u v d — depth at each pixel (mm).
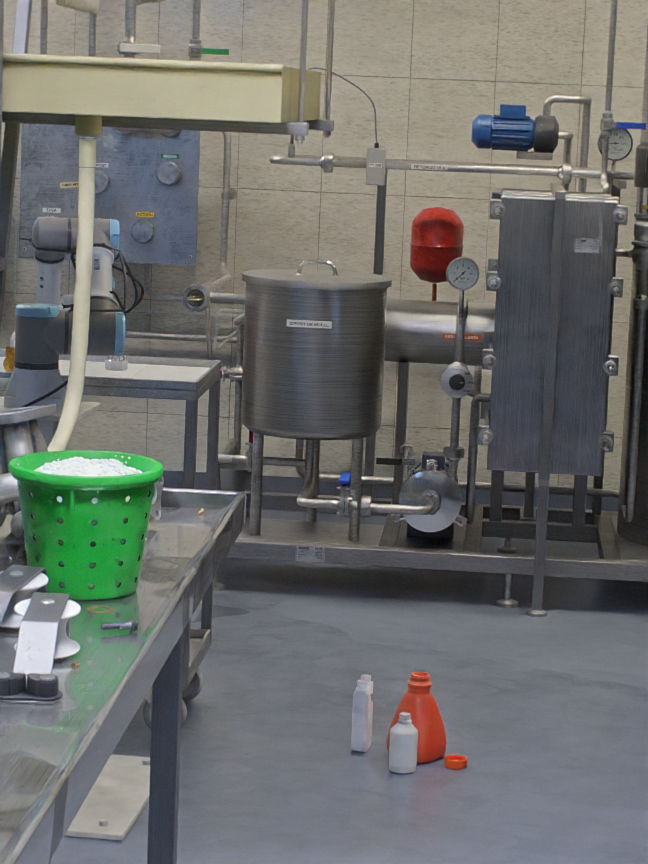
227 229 7613
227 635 6053
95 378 4931
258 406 6551
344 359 6481
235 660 5792
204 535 3130
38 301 4703
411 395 7803
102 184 7548
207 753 4971
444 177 7683
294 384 6479
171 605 2614
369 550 6534
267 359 6509
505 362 6426
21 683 2296
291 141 6796
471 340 7025
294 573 6869
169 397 4923
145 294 7827
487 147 6861
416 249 7222
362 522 7734
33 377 4475
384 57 7640
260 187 7740
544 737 5206
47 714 2255
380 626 6229
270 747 5036
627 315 7702
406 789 4772
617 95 7595
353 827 4510
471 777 4876
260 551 6561
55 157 7596
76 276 3488
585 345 6400
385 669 5764
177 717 3294
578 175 6736
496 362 6426
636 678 5778
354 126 7683
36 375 4476
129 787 4667
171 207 7589
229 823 4503
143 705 5335
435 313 7050
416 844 4423
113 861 4255
